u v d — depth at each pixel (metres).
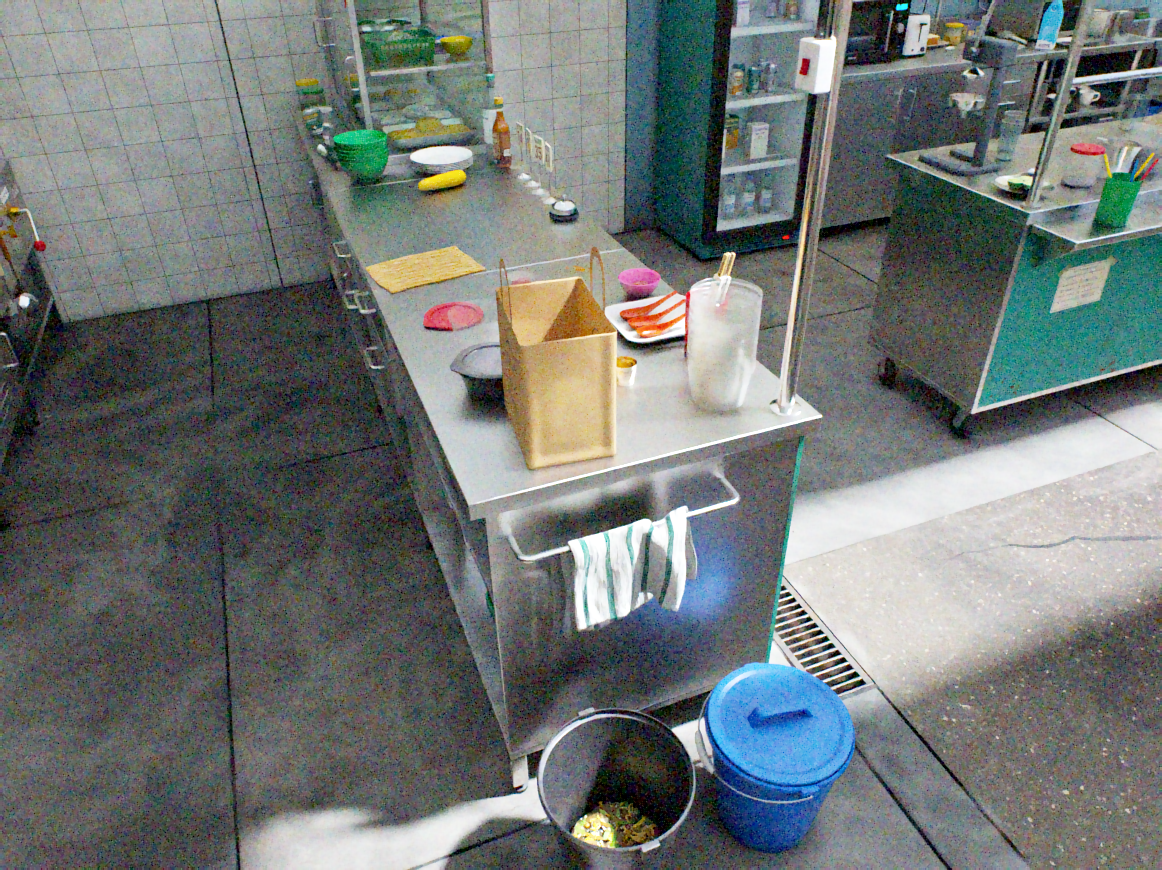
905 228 2.920
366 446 2.997
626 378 1.647
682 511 1.474
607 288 2.045
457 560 2.275
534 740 1.779
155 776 1.915
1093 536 2.529
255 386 3.363
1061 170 2.712
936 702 2.043
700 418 1.558
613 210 4.605
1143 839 1.749
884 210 4.497
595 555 1.433
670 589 1.524
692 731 1.987
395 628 2.275
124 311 3.940
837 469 2.832
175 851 1.767
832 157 4.200
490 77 2.815
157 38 3.439
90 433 3.101
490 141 2.914
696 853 1.742
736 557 1.711
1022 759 1.909
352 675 2.145
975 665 2.134
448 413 1.589
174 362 3.541
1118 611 2.277
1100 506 2.645
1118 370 3.007
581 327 1.568
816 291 4.005
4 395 2.817
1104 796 1.831
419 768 1.919
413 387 1.697
